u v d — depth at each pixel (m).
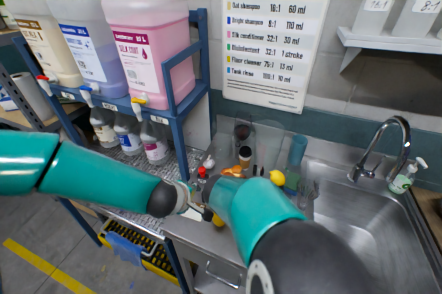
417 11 0.496
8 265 1.424
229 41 0.845
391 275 0.770
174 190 0.384
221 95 1.024
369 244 0.902
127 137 1.121
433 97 0.693
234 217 0.200
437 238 0.715
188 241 0.681
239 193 0.213
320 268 0.110
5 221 1.677
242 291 1.152
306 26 0.709
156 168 1.139
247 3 0.739
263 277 0.122
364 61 0.710
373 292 0.112
